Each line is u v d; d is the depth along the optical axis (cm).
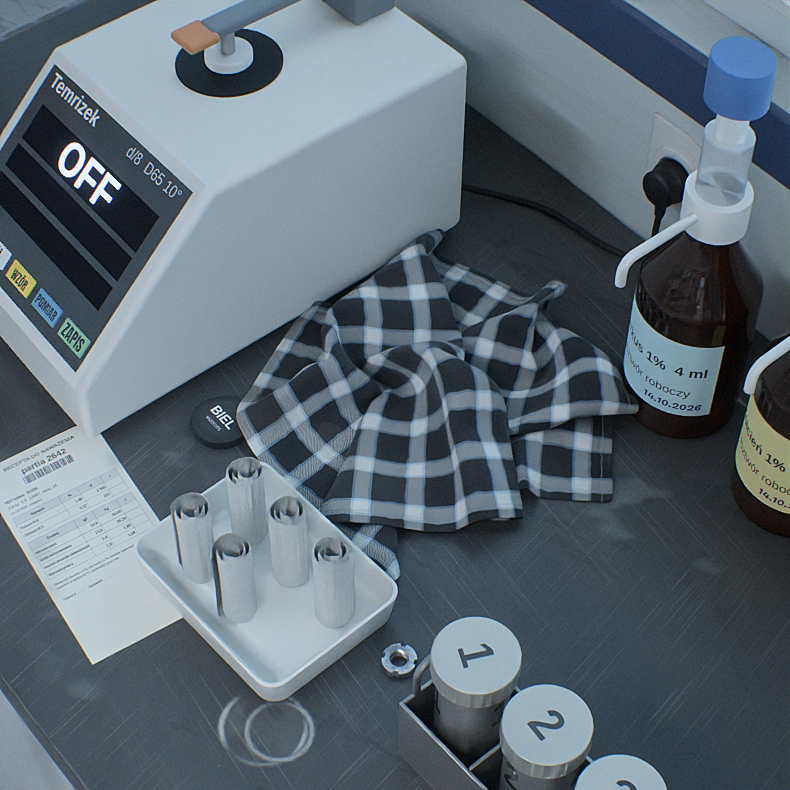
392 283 138.8
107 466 131.1
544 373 137.1
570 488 129.9
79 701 117.3
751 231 136.0
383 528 126.1
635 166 144.6
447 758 107.7
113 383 128.7
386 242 141.6
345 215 135.4
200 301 129.7
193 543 119.3
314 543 125.9
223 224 125.8
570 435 132.4
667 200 137.0
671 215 143.9
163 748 114.9
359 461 129.6
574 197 151.8
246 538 124.3
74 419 131.4
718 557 125.8
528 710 101.5
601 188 150.4
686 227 117.8
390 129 132.2
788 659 119.8
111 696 117.6
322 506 127.4
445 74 132.6
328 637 120.6
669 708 117.2
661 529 127.5
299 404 131.9
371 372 136.6
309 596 122.9
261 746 115.2
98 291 127.2
